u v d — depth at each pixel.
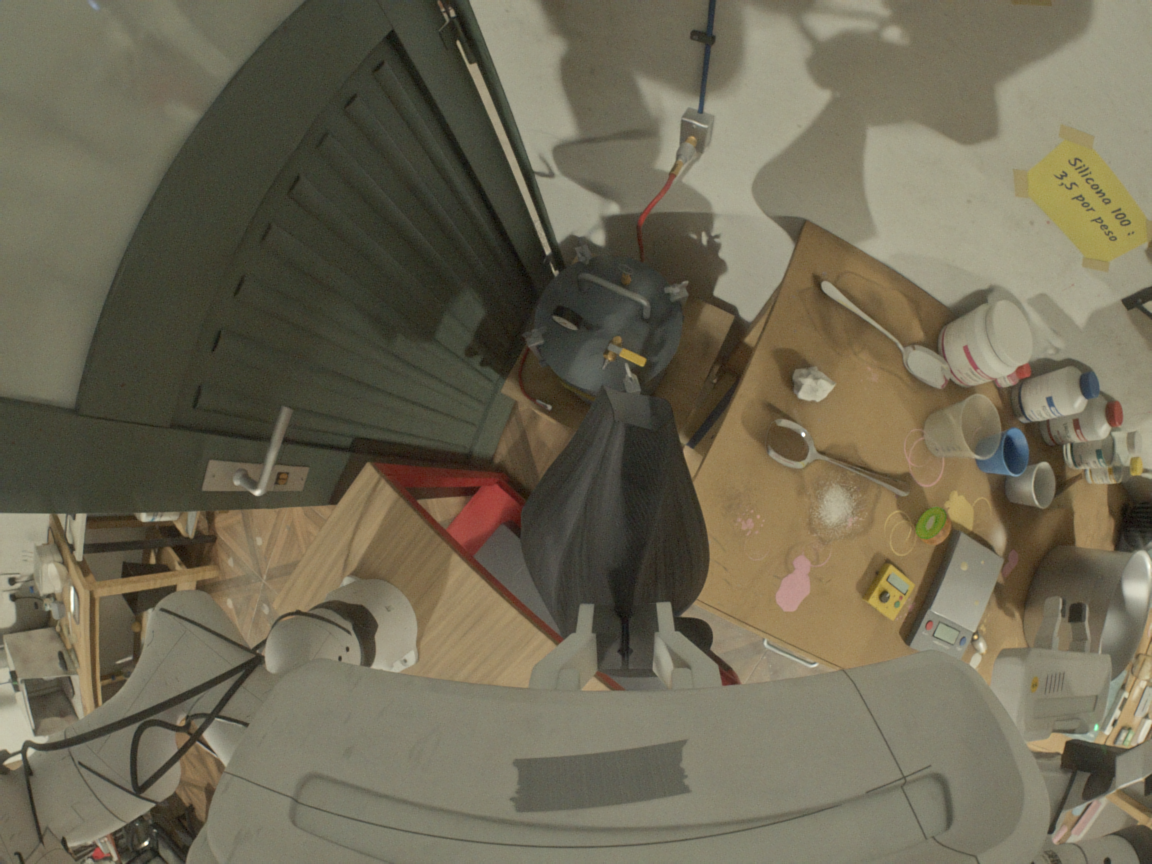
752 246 0.709
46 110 0.089
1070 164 0.153
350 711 0.089
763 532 0.529
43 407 0.195
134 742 0.185
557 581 0.240
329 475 0.676
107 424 0.270
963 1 0.110
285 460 0.560
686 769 0.071
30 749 0.706
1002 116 0.184
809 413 0.531
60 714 0.840
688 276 0.958
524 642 0.609
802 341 0.539
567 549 0.231
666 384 0.962
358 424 0.726
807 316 0.541
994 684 0.178
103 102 0.137
